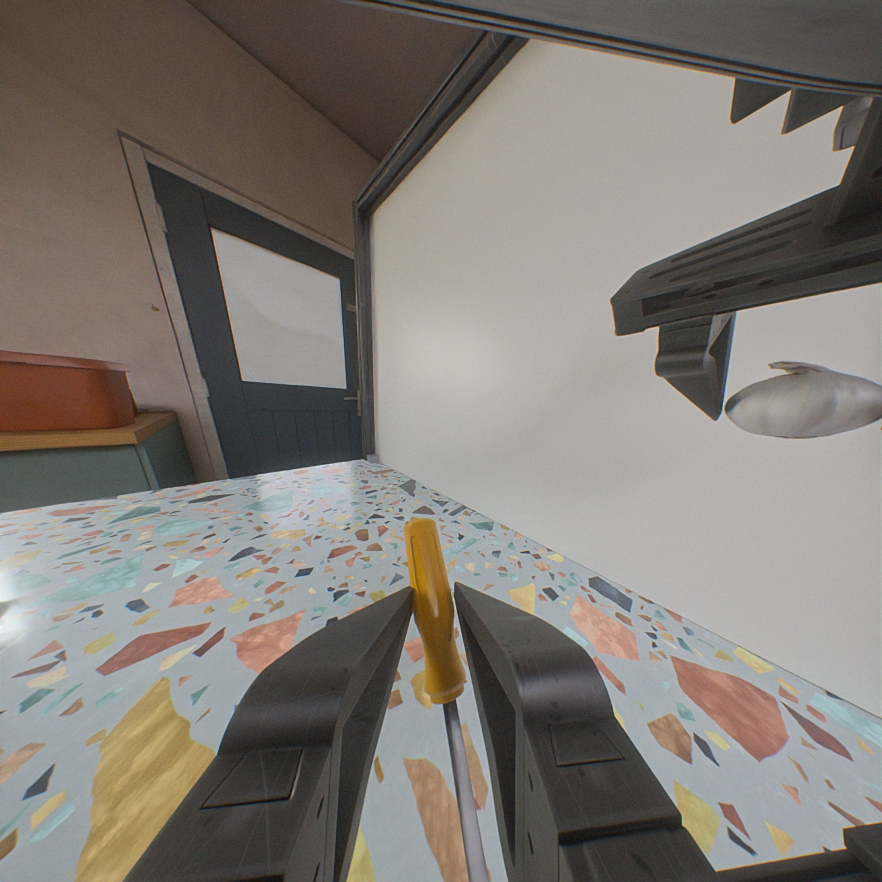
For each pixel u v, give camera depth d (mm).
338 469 609
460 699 161
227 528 331
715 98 173
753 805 126
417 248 428
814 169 151
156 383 956
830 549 170
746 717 162
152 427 724
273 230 1073
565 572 291
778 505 184
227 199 958
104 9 687
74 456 568
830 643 177
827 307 156
